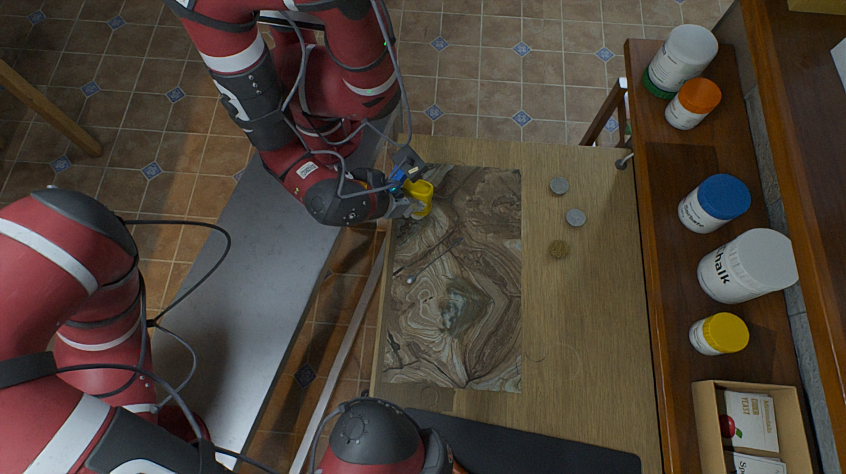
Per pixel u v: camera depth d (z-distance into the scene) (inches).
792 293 27.59
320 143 47.54
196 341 42.54
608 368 42.01
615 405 40.91
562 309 43.88
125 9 102.95
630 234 46.57
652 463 39.31
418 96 95.23
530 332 43.11
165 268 82.17
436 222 46.88
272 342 42.54
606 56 99.03
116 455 15.49
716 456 23.38
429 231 46.54
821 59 19.64
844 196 17.40
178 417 39.79
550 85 96.34
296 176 33.62
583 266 45.37
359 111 35.79
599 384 41.52
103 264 17.36
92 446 15.21
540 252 45.86
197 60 98.21
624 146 52.80
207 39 23.61
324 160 48.75
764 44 19.95
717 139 31.60
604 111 61.28
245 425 40.07
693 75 30.46
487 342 42.72
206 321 43.19
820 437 24.93
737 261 24.49
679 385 26.00
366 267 82.40
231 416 40.32
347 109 36.00
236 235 46.19
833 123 18.53
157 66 97.58
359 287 81.11
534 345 42.70
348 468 20.68
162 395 40.90
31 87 73.75
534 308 43.90
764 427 24.84
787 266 24.31
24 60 97.93
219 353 42.18
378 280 81.57
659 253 28.72
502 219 47.03
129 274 20.06
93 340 24.50
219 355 42.12
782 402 24.80
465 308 43.82
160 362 41.88
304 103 36.19
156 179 88.31
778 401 25.08
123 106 94.04
